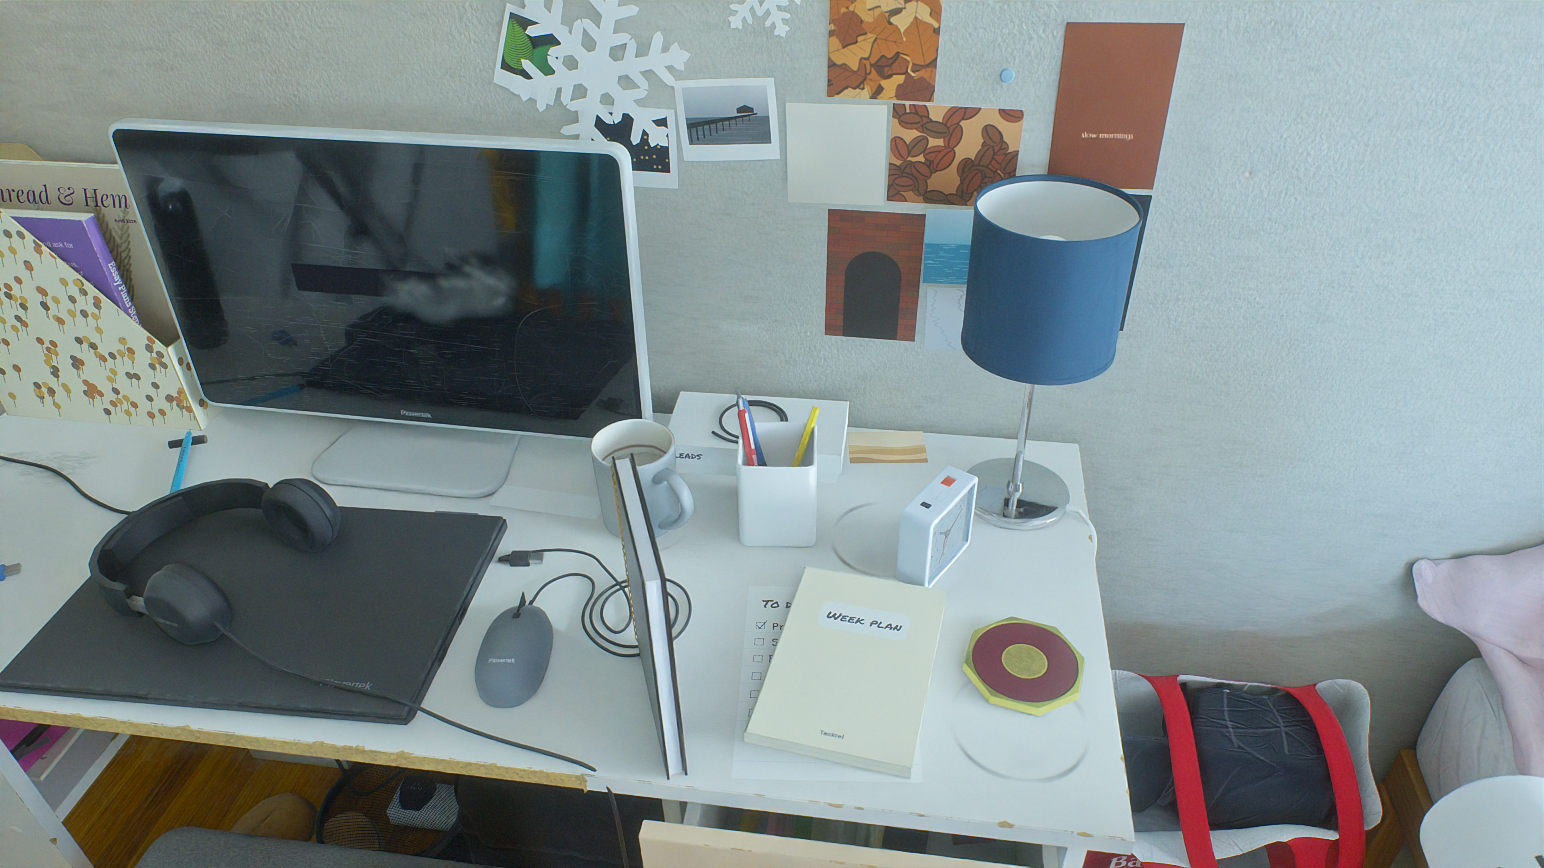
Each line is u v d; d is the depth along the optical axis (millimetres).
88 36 1045
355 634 898
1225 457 1145
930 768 804
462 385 1082
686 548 1013
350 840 1395
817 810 786
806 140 999
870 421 1185
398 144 947
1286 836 1089
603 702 861
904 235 1043
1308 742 1132
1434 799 1246
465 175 952
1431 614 1175
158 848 1075
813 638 895
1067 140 963
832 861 767
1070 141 963
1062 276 846
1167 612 1292
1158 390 1107
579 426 1085
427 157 949
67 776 1118
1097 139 958
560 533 1033
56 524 1055
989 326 905
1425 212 956
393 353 1075
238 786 1646
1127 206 903
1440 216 956
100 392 1172
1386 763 1395
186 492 1007
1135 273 1033
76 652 885
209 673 864
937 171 998
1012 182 937
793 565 991
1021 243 842
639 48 972
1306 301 1024
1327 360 1058
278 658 877
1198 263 1017
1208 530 1208
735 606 948
